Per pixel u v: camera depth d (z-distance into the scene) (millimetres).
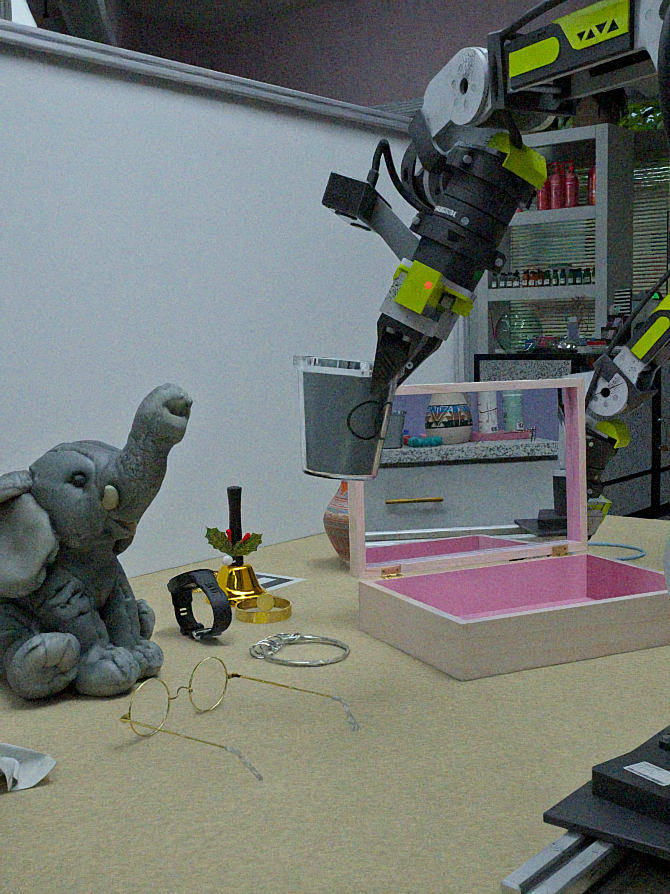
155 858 659
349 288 1752
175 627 1182
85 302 1355
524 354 4196
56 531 952
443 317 904
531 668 1012
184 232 1476
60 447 971
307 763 800
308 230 1669
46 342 1314
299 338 1665
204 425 1520
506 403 1241
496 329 6558
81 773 790
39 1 6720
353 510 1154
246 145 1559
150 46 7768
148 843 679
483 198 828
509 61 763
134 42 7652
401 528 1188
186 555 1505
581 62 697
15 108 1268
